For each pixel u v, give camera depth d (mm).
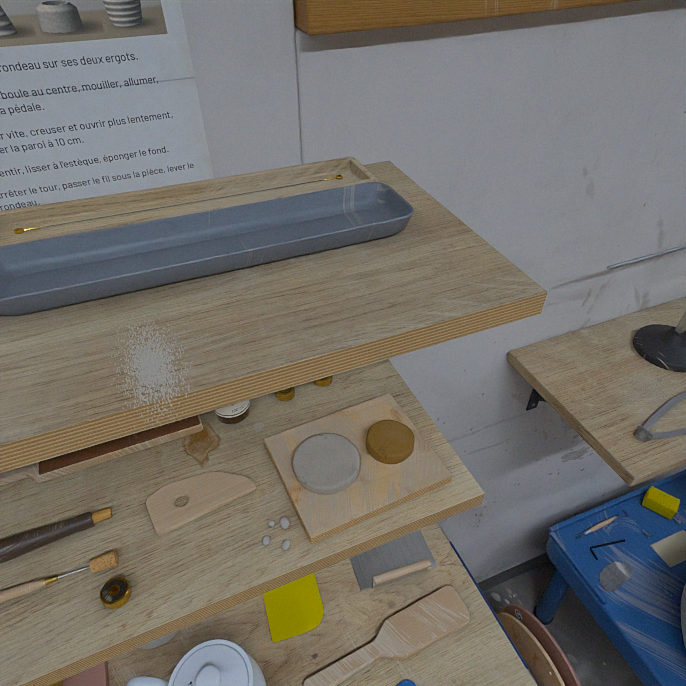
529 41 581
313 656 836
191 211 467
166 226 450
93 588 512
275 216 481
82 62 436
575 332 955
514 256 781
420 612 872
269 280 421
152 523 562
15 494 588
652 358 890
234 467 614
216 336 370
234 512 571
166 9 436
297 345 364
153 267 428
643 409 819
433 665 829
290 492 576
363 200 507
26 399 326
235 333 373
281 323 381
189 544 544
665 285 991
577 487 1442
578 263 850
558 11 574
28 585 503
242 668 705
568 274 858
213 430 654
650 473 738
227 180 518
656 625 1215
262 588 522
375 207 505
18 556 531
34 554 537
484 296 407
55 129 456
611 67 645
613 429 790
